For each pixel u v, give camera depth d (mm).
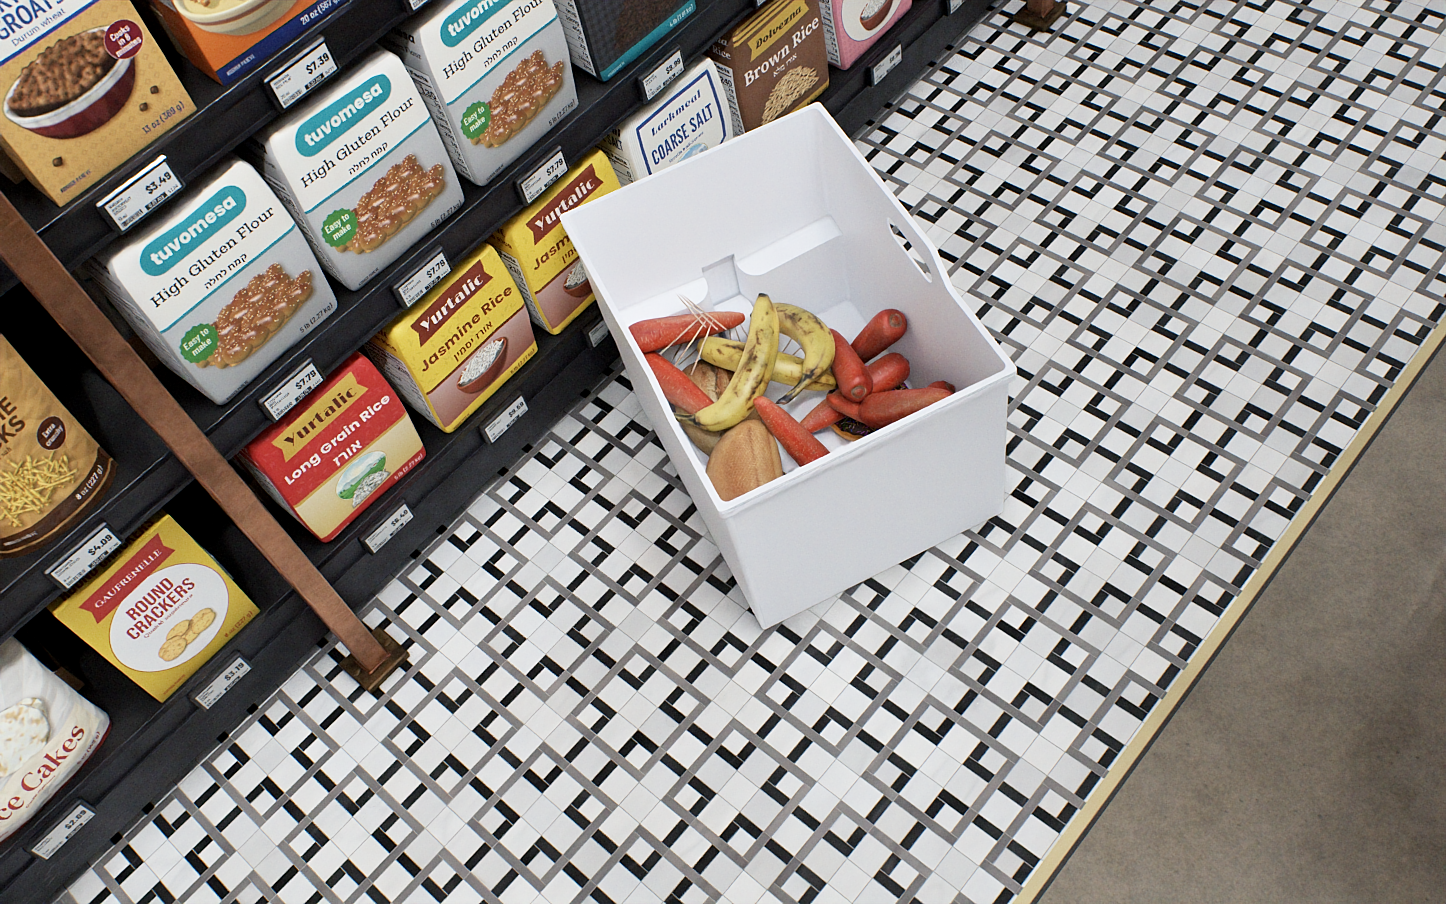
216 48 1083
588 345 1620
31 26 963
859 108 1834
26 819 1323
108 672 1425
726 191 1549
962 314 1360
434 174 1320
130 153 1069
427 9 1242
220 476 1207
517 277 1525
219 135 1111
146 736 1387
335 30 1146
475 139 1339
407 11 1183
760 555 1359
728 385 1518
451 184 1342
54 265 987
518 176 1395
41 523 1174
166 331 1175
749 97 1656
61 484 1173
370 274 1325
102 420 1270
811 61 1711
